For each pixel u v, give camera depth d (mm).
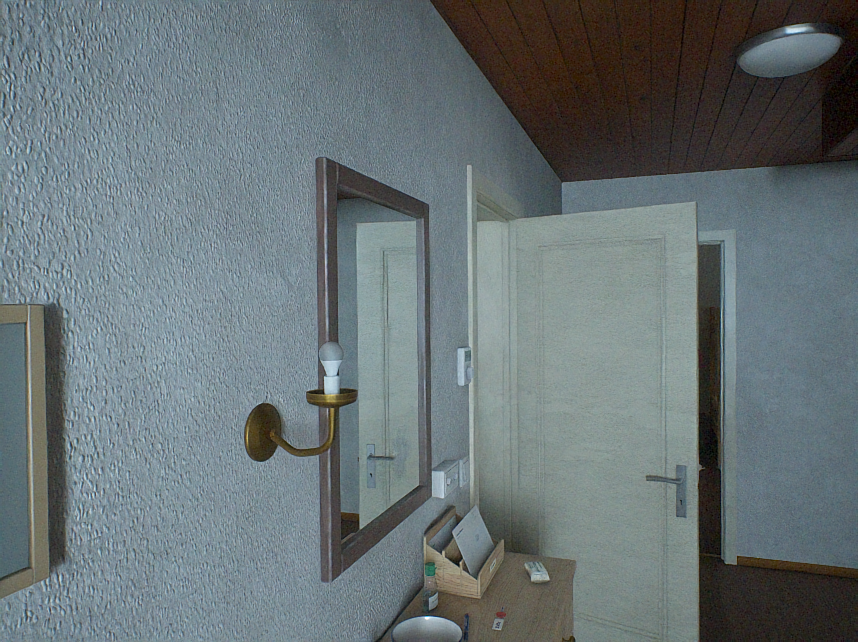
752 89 2480
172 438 804
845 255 3721
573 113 2756
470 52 2093
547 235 2753
